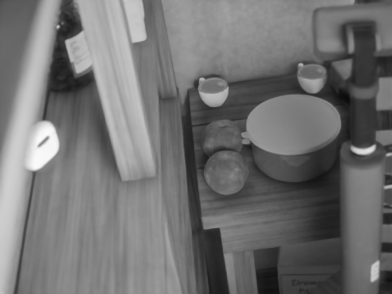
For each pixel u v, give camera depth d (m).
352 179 0.825
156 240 0.733
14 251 0.749
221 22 1.607
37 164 0.840
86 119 0.920
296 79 1.664
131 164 0.800
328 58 0.808
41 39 0.304
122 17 0.693
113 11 0.688
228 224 1.362
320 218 1.373
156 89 0.955
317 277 1.738
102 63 0.721
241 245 1.405
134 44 1.055
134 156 0.794
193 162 1.841
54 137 0.854
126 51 0.715
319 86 1.587
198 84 1.702
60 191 0.815
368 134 0.795
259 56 1.664
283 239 1.401
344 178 0.836
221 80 1.622
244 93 1.648
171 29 1.611
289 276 1.748
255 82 1.677
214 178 1.348
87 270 0.713
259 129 1.386
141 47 1.045
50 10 0.331
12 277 0.720
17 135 0.246
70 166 0.849
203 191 1.405
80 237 0.752
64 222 0.773
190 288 1.203
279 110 1.424
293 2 1.585
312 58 1.675
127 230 0.751
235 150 1.432
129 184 0.808
